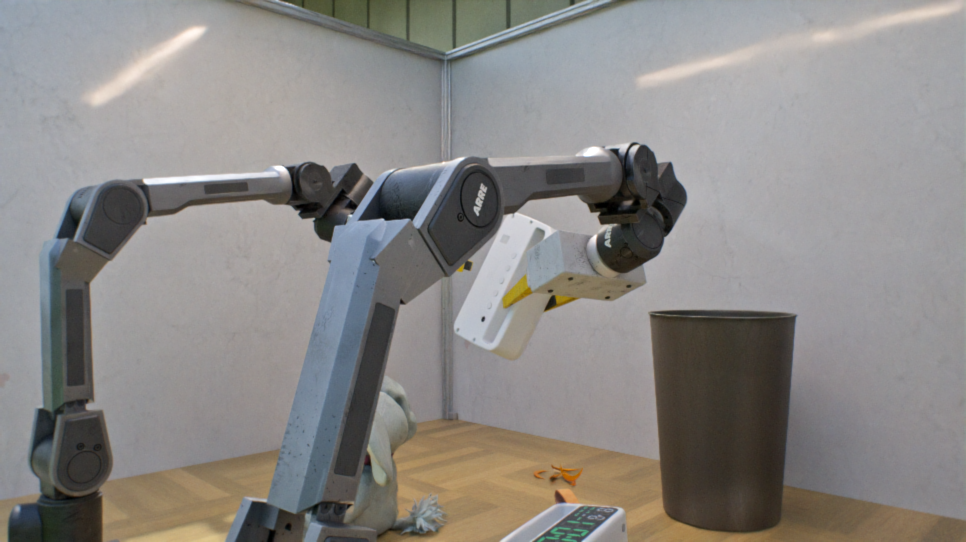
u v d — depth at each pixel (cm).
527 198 55.0
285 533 43.1
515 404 156.6
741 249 118.8
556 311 148.4
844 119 106.8
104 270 117.5
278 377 140.5
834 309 107.6
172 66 126.4
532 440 147.3
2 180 107.0
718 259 121.8
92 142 116.5
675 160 128.2
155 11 124.4
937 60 97.7
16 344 107.9
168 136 125.7
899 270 101.0
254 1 136.3
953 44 96.2
